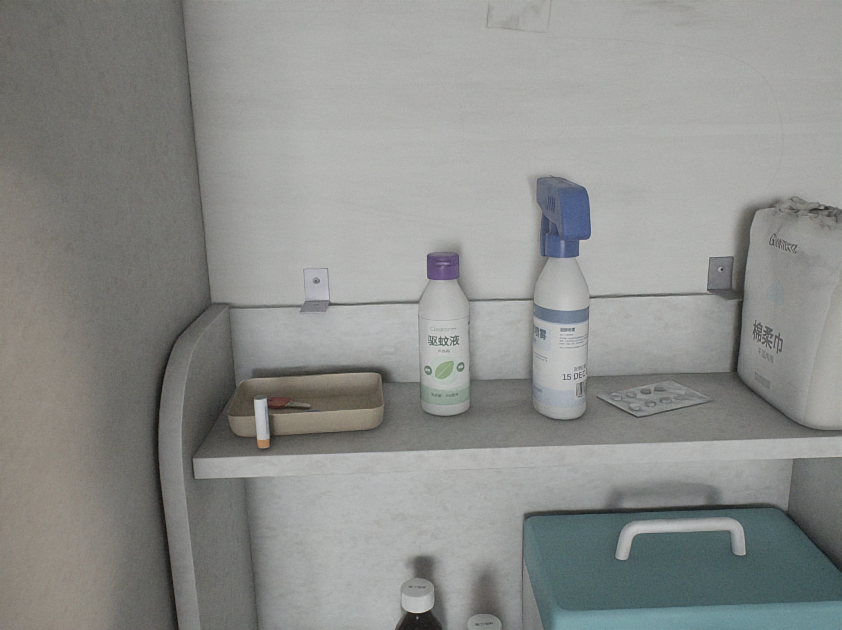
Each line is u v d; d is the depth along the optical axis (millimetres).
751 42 692
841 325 564
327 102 694
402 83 692
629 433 609
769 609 619
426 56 687
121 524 494
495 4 677
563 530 740
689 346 742
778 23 688
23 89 383
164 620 572
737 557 688
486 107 699
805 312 590
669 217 730
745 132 712
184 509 569
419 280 739
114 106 504
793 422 623
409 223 724
